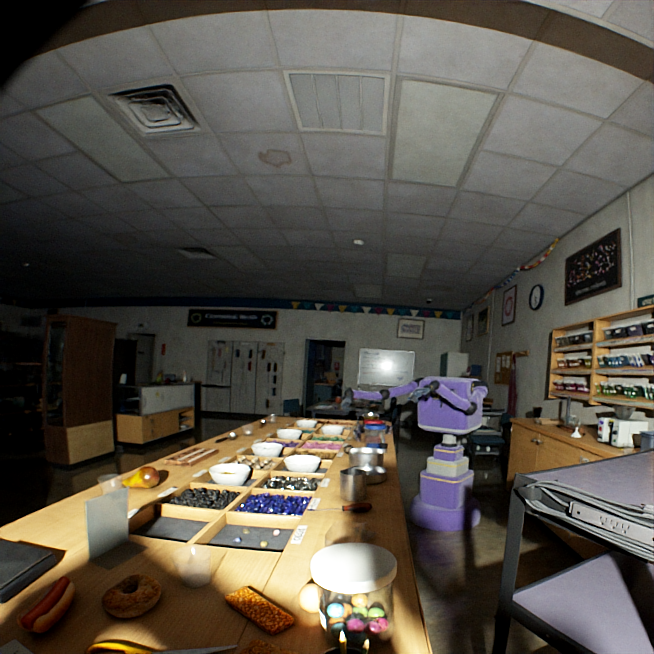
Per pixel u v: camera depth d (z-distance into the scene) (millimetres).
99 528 394
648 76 1156
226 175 2137
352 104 1533
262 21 811
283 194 2589
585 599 785
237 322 6988
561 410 3386
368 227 3450
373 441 1727
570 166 2141
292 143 1858
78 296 5542
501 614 787
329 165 2194
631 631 634
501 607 790
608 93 1343
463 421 2516
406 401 8028
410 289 6282
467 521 2551
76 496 563
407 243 3939
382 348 7843
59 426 2209
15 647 135
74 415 2366
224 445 1348
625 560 995
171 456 1061
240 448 1336
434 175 2406
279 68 1143
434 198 2794
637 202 2268
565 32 970
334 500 899
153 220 2698
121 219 2509
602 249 2734
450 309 8098
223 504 777
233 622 352
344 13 857
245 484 1008
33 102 681
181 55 867
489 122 1721
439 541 2320
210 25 745
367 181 2477
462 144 1980
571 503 636
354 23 925
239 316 6992
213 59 964
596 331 2606
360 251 4226
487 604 1583
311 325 7431
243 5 691
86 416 2551
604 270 2715
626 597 781
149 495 695
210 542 607
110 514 422
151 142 1491
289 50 1032
